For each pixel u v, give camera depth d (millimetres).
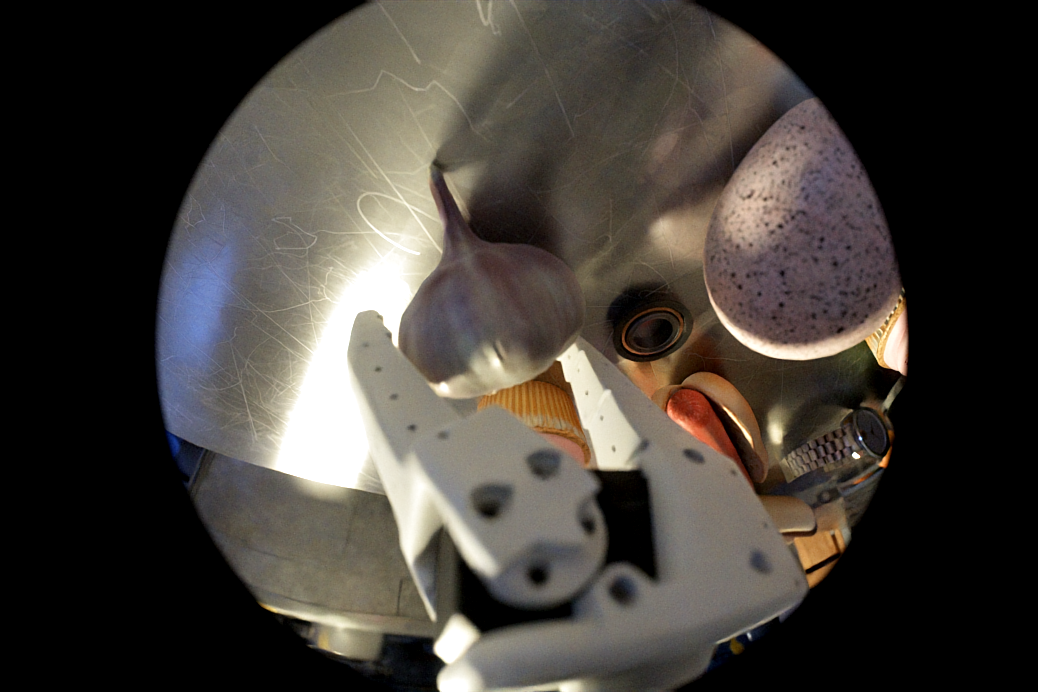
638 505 54
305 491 1122
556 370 161
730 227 82
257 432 188
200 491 914
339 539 1074
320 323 134
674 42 76
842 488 304
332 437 193
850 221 59
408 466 51
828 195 61
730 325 95
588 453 155
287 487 1098
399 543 1180
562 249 118
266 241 107
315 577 953
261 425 183
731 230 81
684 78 82
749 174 77
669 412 141
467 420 55
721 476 56
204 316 127
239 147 85
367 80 79
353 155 92
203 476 950
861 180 56
